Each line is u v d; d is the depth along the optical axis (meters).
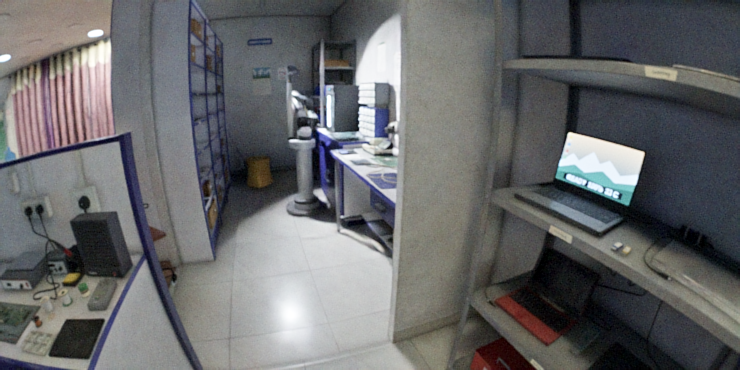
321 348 1.486
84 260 0.718
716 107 0.350
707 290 0.301
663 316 0.630
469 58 1.135
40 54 2.406
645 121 0.698
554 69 0.620
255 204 3.494
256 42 4.129
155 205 2.034
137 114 1.777
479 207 1.409
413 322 1.521
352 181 2.800
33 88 2.642
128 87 1.684
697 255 0.419
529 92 1.214
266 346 1.468
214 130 3.217
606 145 0.772
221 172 3.387
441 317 1.590
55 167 0.701
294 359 1.398
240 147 4.588
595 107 0.897
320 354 1.444
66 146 0.705
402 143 1.181
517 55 1.212
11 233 0.646
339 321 1.698
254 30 4.052
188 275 2.037
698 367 0.426
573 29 0.891
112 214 0.739
